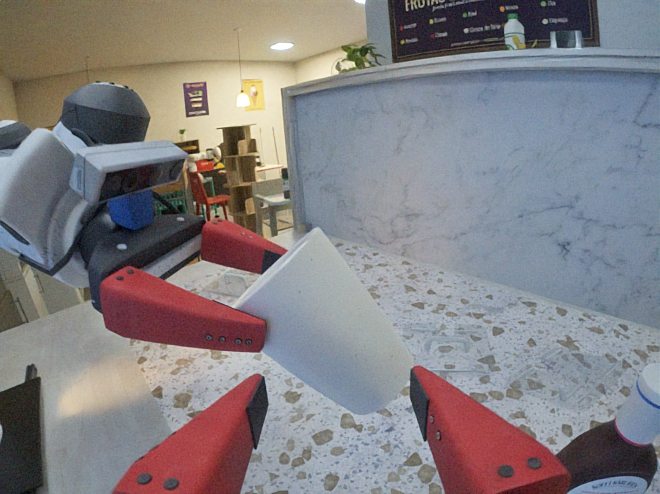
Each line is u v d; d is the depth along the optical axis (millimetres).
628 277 547
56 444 362
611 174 532
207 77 5296
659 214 471
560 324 602
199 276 987
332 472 366
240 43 4468
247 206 3492
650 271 506
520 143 669
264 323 156
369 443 408
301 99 1170
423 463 365
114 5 2195
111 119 256
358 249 1115
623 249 546
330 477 359
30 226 151
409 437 410
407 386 510
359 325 173
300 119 1207
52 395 464
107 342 648
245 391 124
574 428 359
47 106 3623
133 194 189
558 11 1012
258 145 6337
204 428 94
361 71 890
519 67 581
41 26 2040
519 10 1138
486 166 750
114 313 141
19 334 648
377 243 1100
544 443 352
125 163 163
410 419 442
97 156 150
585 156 565
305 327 162
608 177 538
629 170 500
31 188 146
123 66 4268
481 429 85
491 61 627
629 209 519
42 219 160
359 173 1070
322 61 5794
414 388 133
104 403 467
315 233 180
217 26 3501
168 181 221
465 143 773
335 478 357
